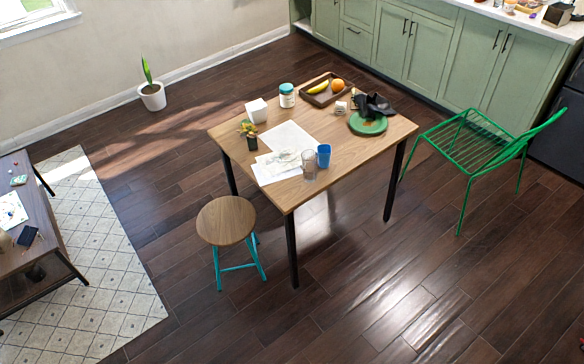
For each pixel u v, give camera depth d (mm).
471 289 2051
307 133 1877
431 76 2976
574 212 2345
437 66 2875
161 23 3370
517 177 2578
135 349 1961
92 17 3010
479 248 2222
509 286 2046
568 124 2343
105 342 1992
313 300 2079
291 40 4184
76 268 2127
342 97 2066
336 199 2564
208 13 3586
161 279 2238
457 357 1819
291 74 3695
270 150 1811
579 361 1765
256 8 3868
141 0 3160
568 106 2294
